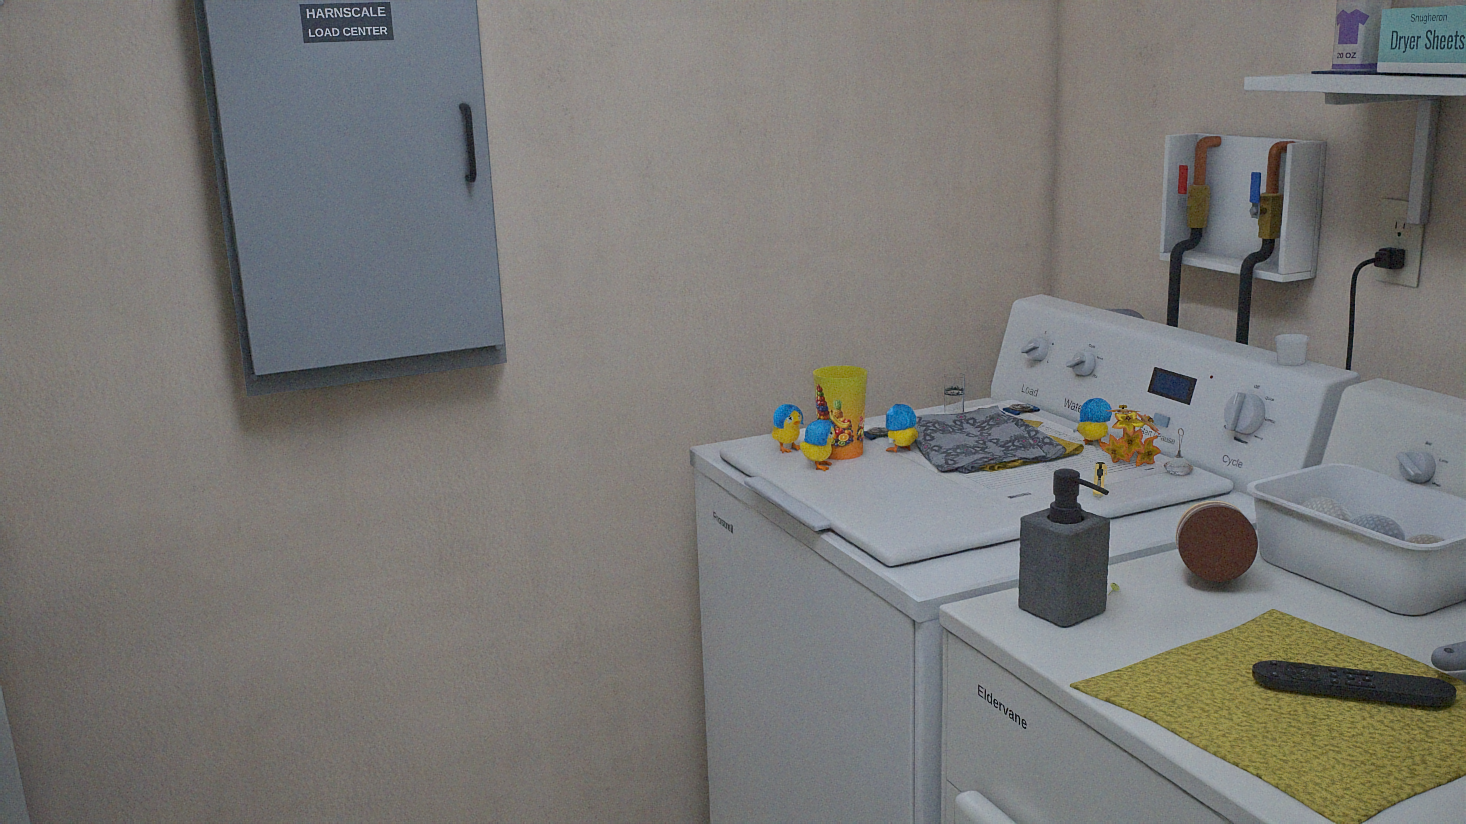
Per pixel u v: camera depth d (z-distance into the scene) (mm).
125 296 1846
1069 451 1910
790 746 1904
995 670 1392
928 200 2360
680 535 2309
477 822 2276
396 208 1856
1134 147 2251
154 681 1989
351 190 1824
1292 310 1987
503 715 2248
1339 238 1888
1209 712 1217
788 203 2245
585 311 2138
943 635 1485
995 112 2375
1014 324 2279
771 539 1858
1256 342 2063
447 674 2187
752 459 1955
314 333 1849
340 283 1848
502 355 2011
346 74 1785
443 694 2193
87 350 1842
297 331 1839
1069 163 2415
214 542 1978
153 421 1901
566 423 2171
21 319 1798
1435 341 1768
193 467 1940
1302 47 1898
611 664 2313
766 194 2224
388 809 2200
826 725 1779
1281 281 1910
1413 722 1184
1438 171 1726
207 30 1720
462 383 2081
